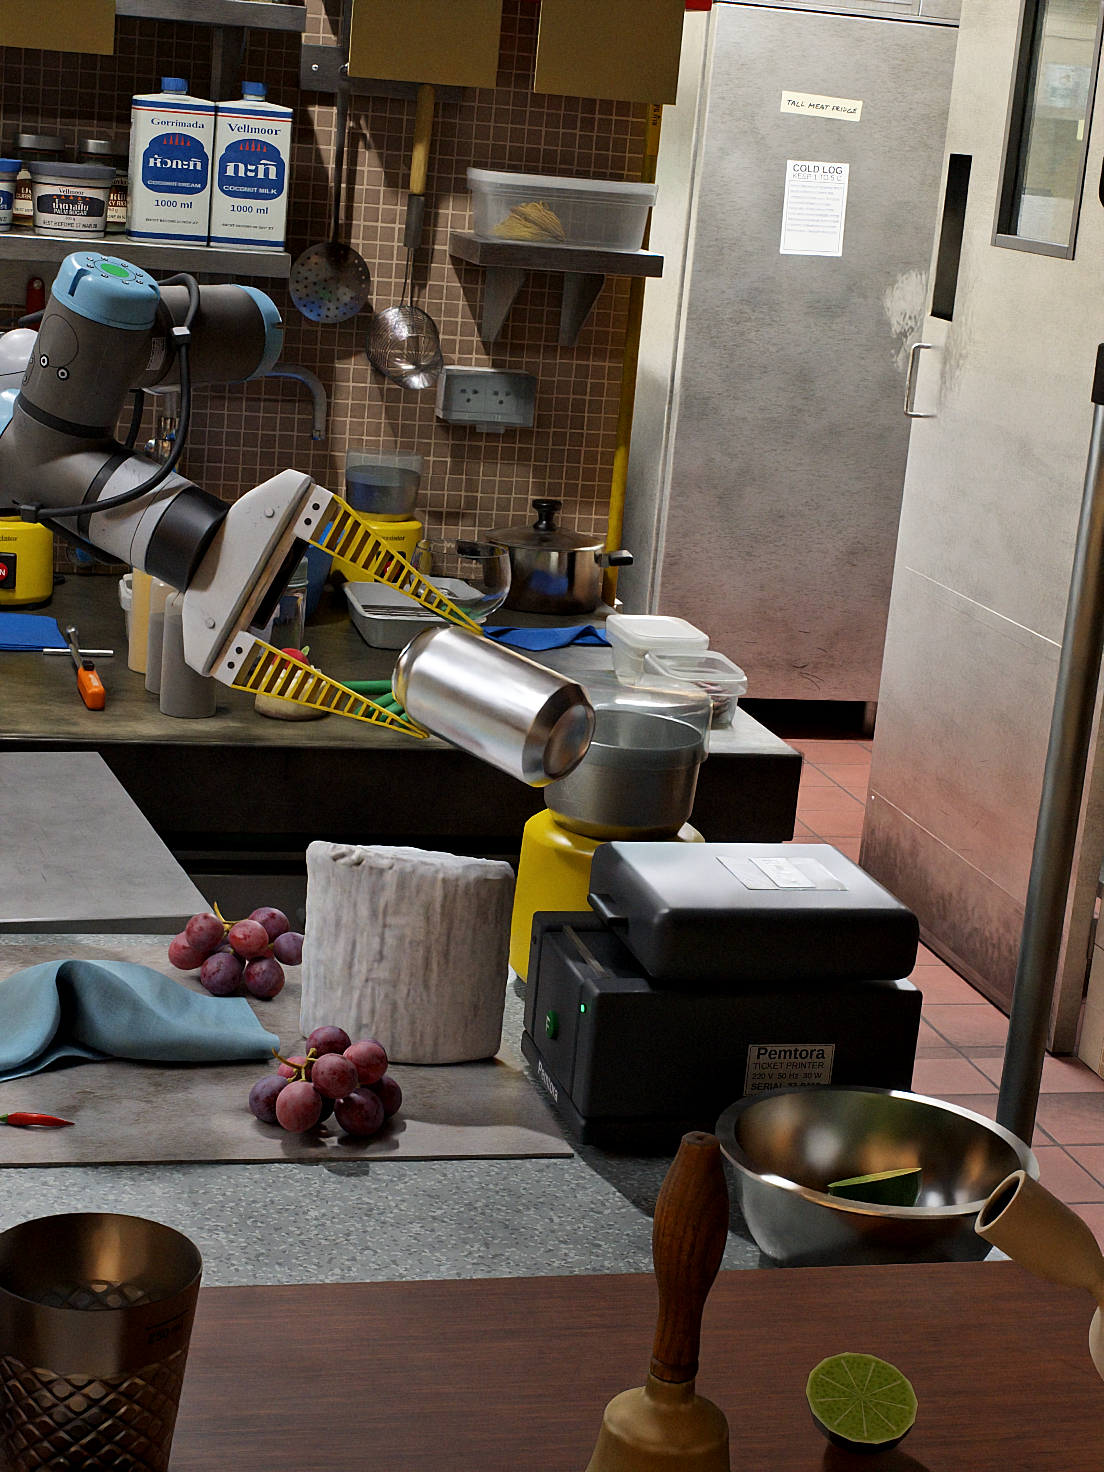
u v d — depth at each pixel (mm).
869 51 5782
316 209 3397
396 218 3426
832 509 6045
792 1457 974
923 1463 978
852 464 6028
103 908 1798
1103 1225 3549
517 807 2729
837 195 5850
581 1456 961
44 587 3184
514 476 3558
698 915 1358
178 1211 1264
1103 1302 1008
